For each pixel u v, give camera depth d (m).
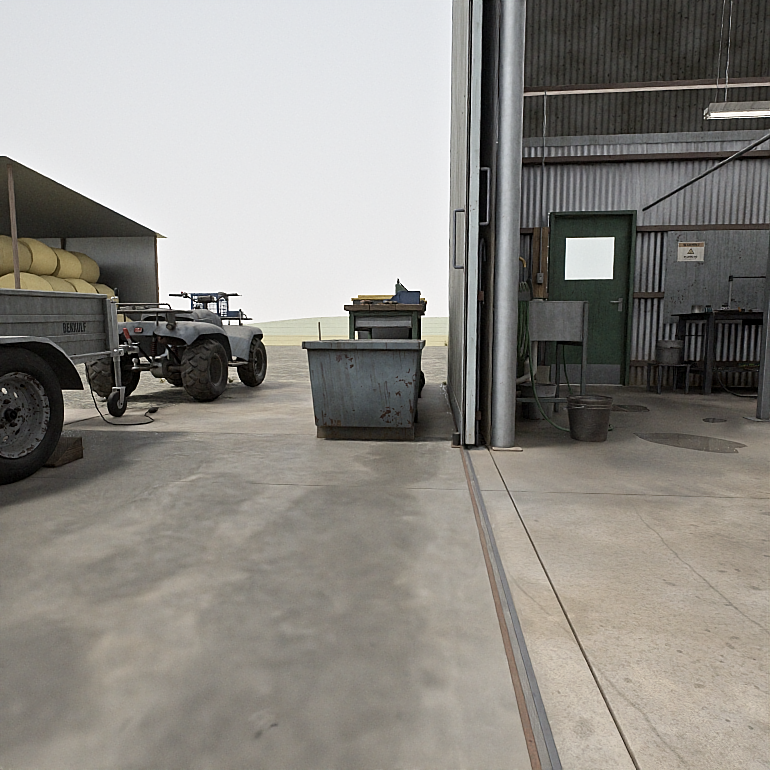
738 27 5.891
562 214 6.155
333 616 1.170
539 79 6.146
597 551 1.523
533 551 1.523
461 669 0.988
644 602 1.235
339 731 0.833
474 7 2.604
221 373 5.029
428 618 1.165
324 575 1.368
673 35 5.960
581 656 1.028
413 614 1.179
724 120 6.001
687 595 1.268
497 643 1.070
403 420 3.013
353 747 0.800
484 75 3.359
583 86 5.999
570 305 3.478
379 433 3.124
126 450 2.825
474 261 2.725
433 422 3.720
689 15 5.929
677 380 6.009
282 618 1.162
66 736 0.823
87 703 0.897
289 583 1.324
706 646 1.062
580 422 3.066
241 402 4.779
